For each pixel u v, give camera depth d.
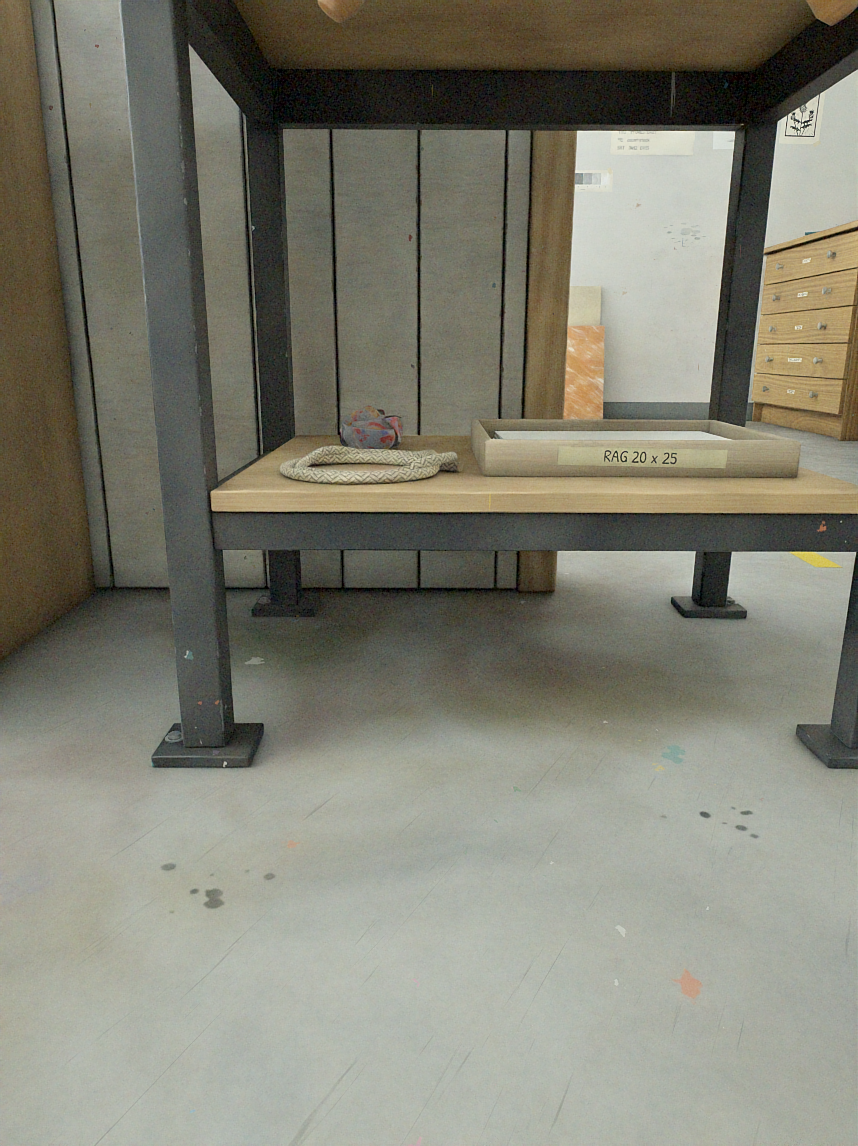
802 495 0.684
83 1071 0.426
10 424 1.004
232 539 0.698
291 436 1.100
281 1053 0.437
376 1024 0.456
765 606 1.206
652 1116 0.402
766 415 4.299
